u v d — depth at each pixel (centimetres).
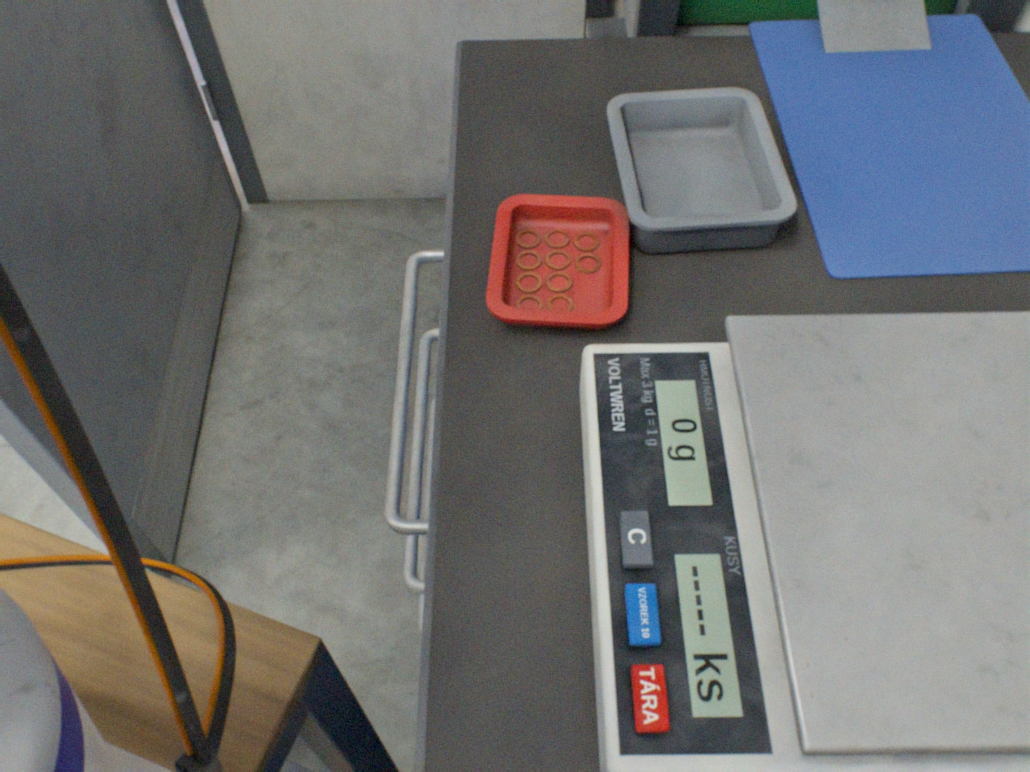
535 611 52.5
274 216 204.2
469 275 67.8
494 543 55.1
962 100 78.1
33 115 113.9
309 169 199.6
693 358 55.4
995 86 79.1
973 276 66.8
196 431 168.4
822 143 75.1
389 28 170.8
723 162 73.9
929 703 40.3
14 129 109.3
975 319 53.0
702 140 75.5
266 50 174.6
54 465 116.9
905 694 40.6
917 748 39.3
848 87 79.4
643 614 45.1
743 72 81.3
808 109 77.7
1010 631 42.2
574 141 76.3
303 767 122.9
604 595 46.8
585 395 54.6
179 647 60.0
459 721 49.0
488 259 68.7
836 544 44.9
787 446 48.2
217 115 184.6
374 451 167.8
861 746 39.4
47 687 26.8
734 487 50.2
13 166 108.7
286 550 156.5
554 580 53.6
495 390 61.6
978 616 42.6
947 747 39.3
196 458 167.6
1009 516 45.6
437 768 47.6
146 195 149.5
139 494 141.5
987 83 79.4
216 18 168.9
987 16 88.0
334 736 69.1
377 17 168.8
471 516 56.1
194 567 155.0
